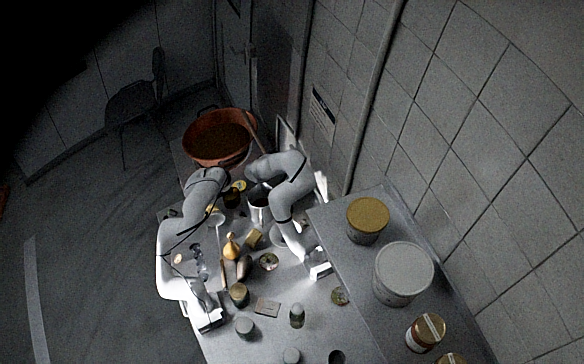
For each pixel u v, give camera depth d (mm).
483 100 609
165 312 2232
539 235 680
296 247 1317
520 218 701
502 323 918
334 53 925
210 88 2635
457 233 905
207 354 1443
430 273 929
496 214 755
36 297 1973
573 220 592
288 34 1088
